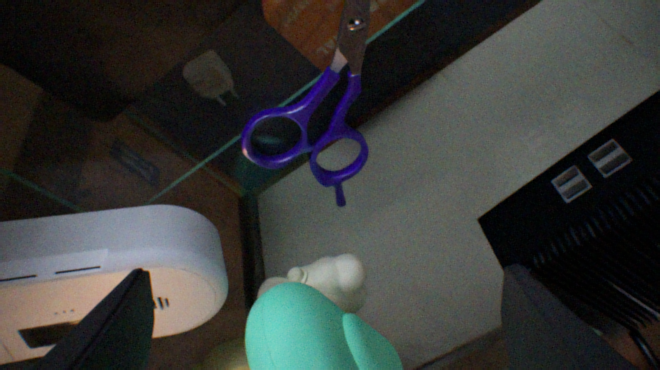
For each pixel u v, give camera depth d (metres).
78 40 0.370
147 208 0.251
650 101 0.258
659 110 0.253
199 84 0.602
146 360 0.103
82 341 0.083
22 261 0.225
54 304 0.235
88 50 0.376
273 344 0.228
